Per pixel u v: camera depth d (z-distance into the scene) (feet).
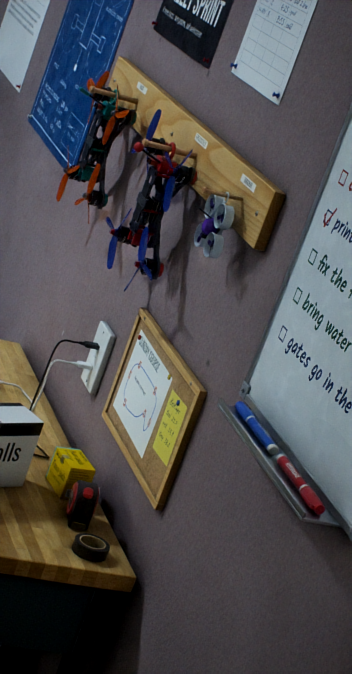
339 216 6.385
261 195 7.073
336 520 5.858
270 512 6.459
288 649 6.059
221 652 6.595
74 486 7.845
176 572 7.206
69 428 9.033
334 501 5.919
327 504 5.947
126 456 7.986
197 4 8.548
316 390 6.249
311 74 6.997
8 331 10.638
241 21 7.914
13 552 7.306
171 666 7.033
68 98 10.473
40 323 9.992
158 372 7.857
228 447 6.974
